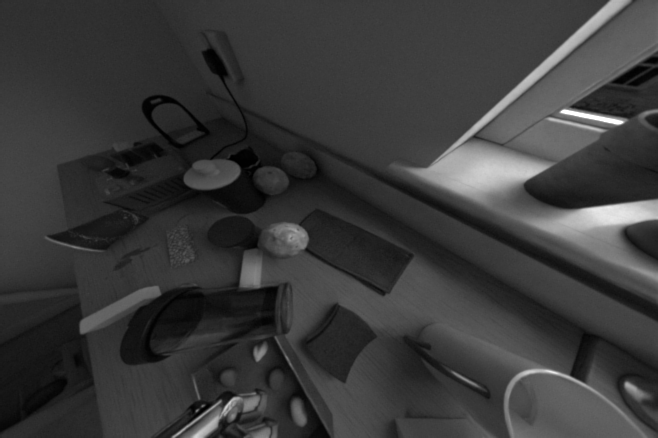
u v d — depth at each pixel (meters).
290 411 0.174
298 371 0.189
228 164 0.266
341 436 0.173
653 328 0.160
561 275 0.183
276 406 0.185
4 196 0.472
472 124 0.155
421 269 0.275
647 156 0.114
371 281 0.255
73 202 0.383
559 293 0.203
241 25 0.254
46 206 0.546
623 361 0.196
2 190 0.461
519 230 0.174
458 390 0.147
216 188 0.240
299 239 0.209
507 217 0.176
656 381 0.186
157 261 0.293
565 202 0.169
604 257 0.146
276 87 0.311
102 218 0.287
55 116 0.417
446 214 0.232
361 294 0.254
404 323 0.231
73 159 0.497
